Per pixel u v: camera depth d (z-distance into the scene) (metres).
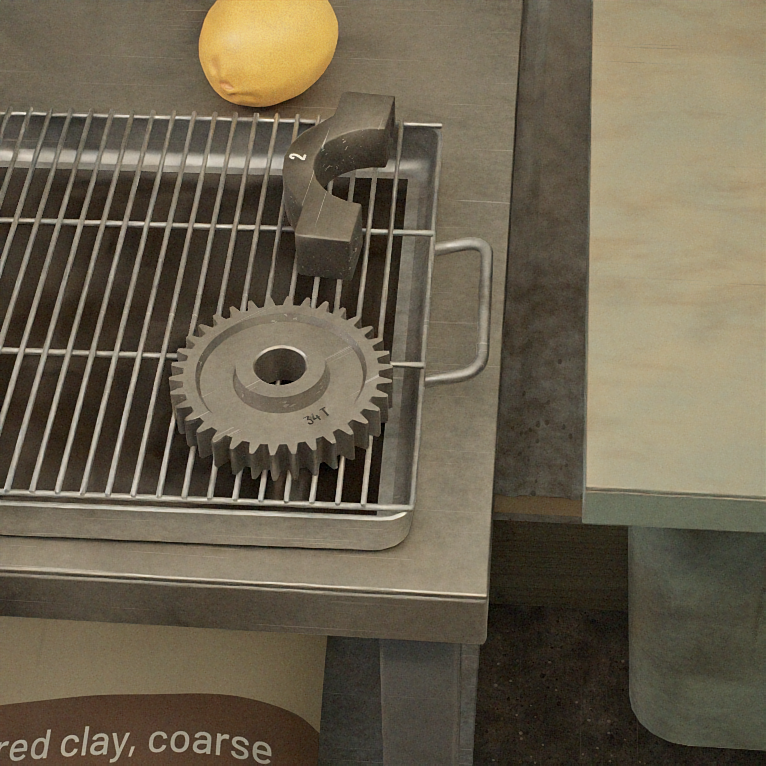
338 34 1.186
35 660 1.484
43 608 0.907
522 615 1.931
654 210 0.915
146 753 1.411
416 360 0.967
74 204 1.066
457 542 0.893
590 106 0.981
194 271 1.024
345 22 1.196
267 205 1.062
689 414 0.819
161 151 1.092
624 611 1.932
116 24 1.199
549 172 1.553
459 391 0.963
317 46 1.101
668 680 0.947
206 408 0.881
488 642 1.908
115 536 0.889
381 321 0.946
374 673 1.592
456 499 0.912
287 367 0.912
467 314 1.003
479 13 1.200
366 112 1.022
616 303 0.869
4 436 0.940
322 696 1.577
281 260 1.029
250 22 1.084
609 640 1.907
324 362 0.894
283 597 0.884
